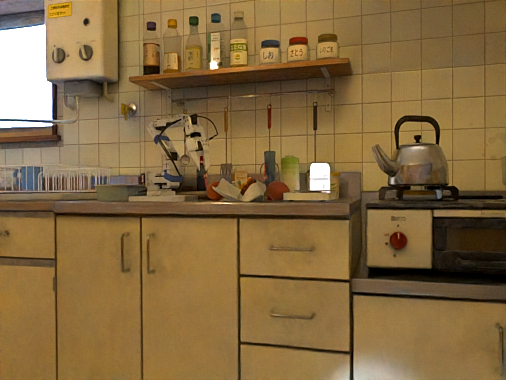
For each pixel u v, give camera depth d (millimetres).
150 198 1410
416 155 1290
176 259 1326
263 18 1833
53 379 1456
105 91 1978
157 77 1774
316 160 1778
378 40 1706
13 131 2394
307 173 1604
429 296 1149
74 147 2095
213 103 1899
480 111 1610
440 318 1122
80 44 1920
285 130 1812
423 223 1166
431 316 1128
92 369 1412
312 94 1780
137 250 1362
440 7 1644
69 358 1436
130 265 1370
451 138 1638
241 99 1863
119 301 1382
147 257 1312
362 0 1722
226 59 1880
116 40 1987
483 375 1096
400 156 1321
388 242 1191
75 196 1604
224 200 1435
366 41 1719
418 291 1124
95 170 2064
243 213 1253
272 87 1826
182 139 1941
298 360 1225
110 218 1388
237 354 1277
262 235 1251
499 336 1054
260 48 1838
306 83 1786
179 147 1945
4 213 1504
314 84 1777
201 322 1305
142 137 1994
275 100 1823
